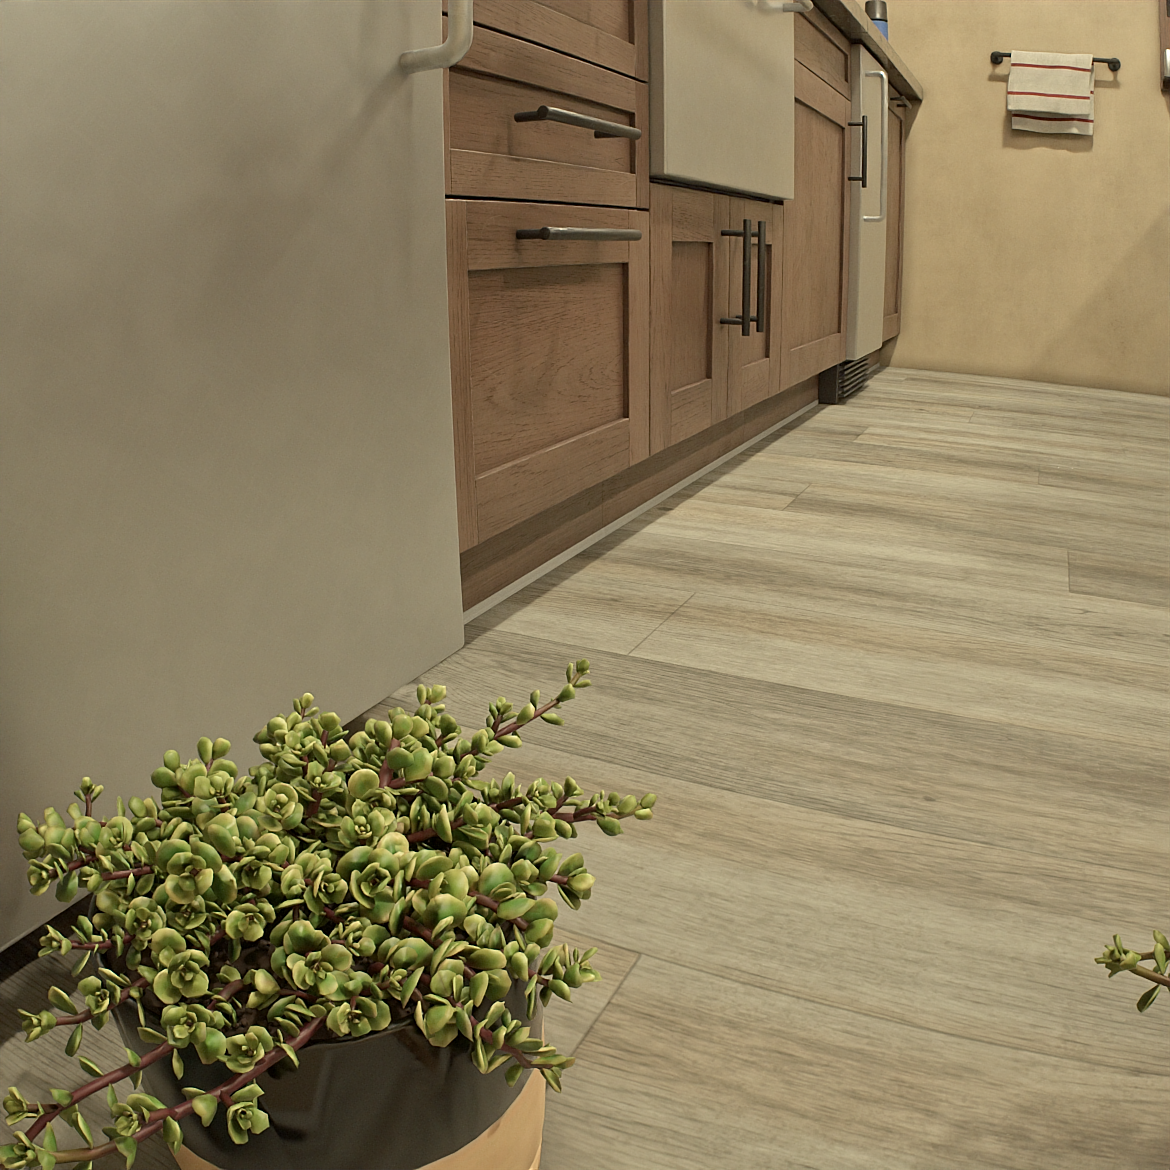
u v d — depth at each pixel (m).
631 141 1.018
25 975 0.459
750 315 1.398
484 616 0.984
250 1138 0.259
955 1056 0.417
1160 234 2.468
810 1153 0.370
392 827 0.310
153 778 0.328
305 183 0.516
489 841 0.330
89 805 0.347
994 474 1.575
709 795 0.660
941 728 0.740
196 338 0.466
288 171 0.502
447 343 0.672
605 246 0.987
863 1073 0.413
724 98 1.194
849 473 1.571
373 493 0.622
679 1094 0.408
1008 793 0.643
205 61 0.430
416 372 0.645
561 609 1.001
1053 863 0.561
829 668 0.854
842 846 0.596
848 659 0.871
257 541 0.531
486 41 0.732
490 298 0.820
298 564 0.566
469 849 0.322
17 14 0.328
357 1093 0.257
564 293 0.938
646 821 0.631
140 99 0.401
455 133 0.732
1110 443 1.869
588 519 1.194
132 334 0.428
